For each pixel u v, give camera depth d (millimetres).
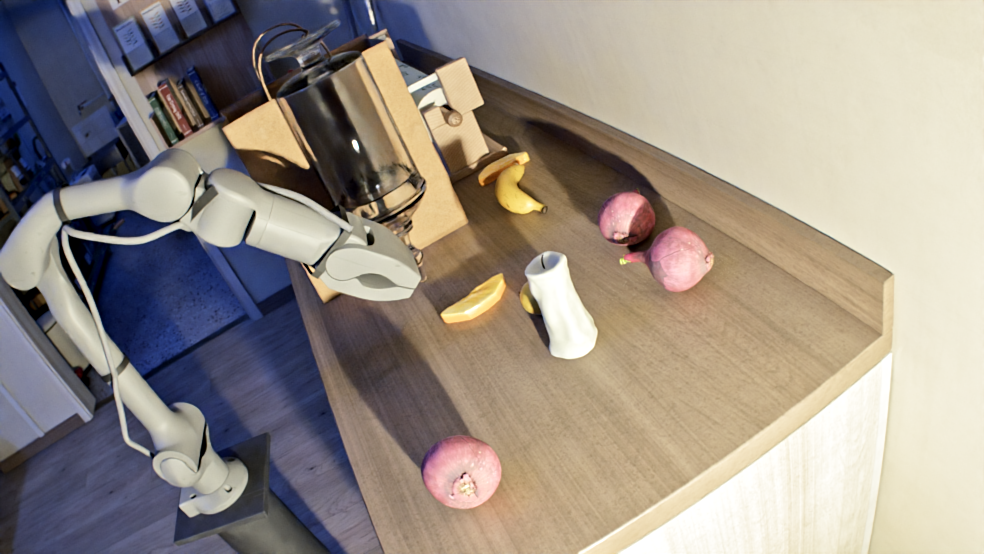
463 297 941
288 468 2164
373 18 2124
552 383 750
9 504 2567
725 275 784
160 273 3995
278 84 1015
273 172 947
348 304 1035
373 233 829
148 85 2421
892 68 457
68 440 2824
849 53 496
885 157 521
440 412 776
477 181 1208
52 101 5800
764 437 599
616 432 662
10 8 5190
